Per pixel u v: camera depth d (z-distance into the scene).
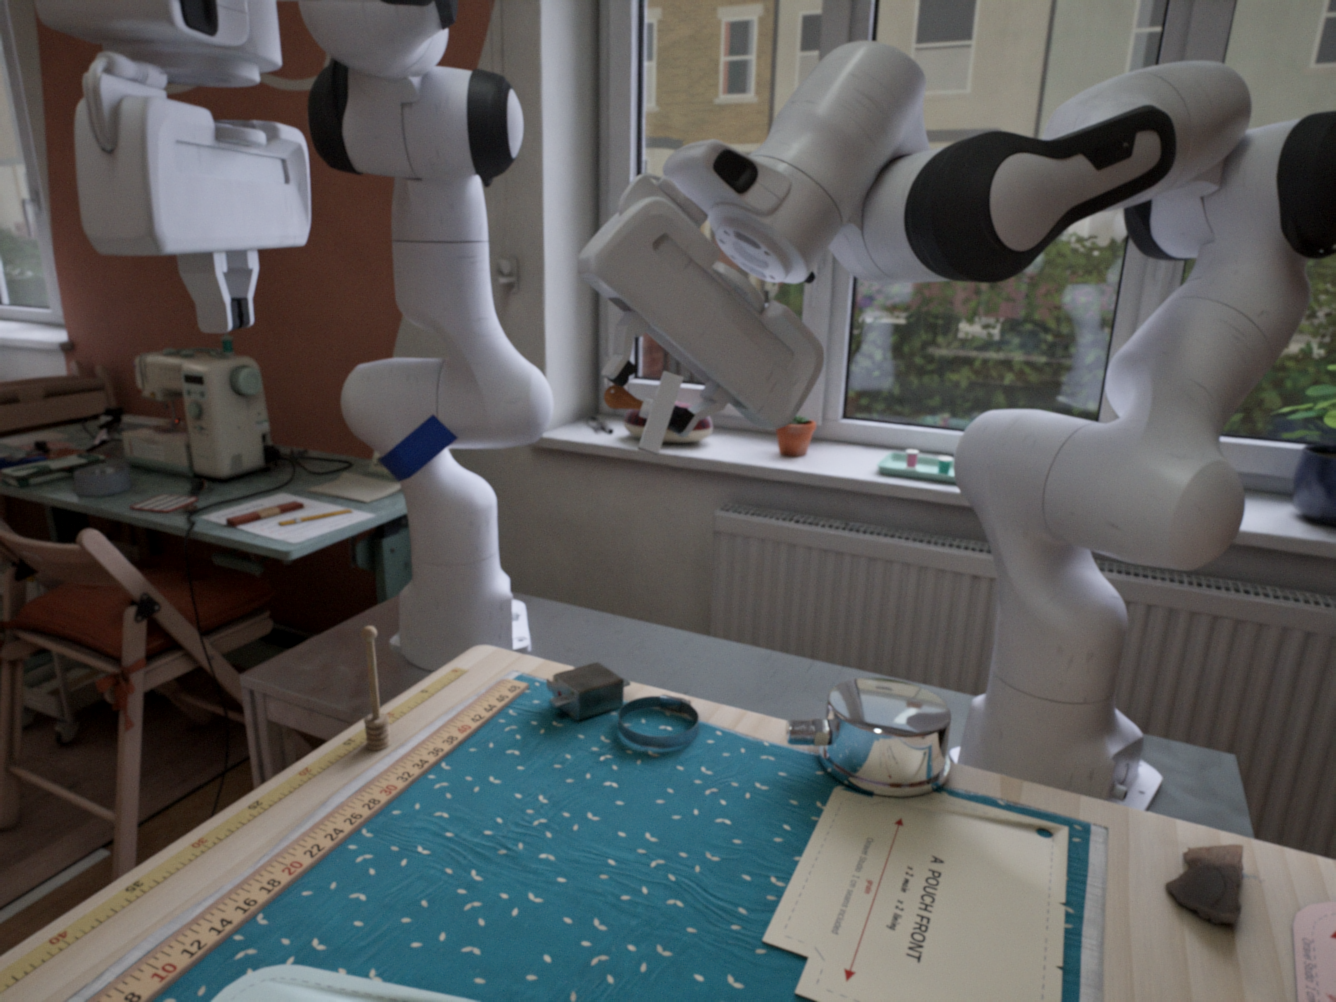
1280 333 0.802
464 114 0.892
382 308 2.323
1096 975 0.542
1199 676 1.591
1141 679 1.640
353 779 0.724
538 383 1.080
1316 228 0.767
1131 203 0.764
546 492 2.241
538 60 1.954
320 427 2.531
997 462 0.821
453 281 1.021
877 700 0.748
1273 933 0.578
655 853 0.643
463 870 0.623
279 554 1.708
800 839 0.660
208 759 2.318
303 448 2.582
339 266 2.350
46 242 3.225
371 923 0.574
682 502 2.078
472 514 1.109
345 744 0.771
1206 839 0.666
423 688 0.866
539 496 2.254
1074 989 0.532
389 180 2.210
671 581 2.146
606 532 2.193
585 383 2.332
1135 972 0.545
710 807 0.695
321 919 0.577
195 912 0.581
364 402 1.065
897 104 0.647
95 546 1.683
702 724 0.811
